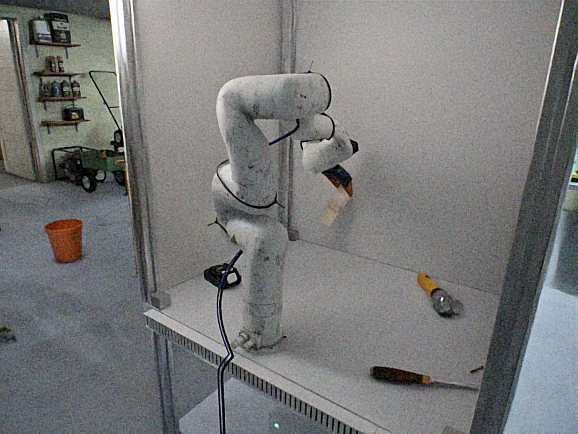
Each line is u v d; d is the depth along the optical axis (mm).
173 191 1135
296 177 1534
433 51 1138
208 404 1405
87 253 3158
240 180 791
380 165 1321
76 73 5081
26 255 3093
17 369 1873
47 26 4803
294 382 836
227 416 1356
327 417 767
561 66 445
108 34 5569
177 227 1175
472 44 1076
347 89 1322
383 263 1400
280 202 1560
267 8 1294
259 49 1304
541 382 1868
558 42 441
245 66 1267
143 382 1821
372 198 1368
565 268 3081
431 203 1253
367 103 1294
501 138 1092
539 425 1624
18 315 2305
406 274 1322
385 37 1208
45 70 4827
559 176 473
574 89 443
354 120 1335
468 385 820
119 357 1981
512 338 552
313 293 1190
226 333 990
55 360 1944
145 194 1024
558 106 463
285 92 722
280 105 733
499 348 566
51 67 4947
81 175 4825
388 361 902
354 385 827
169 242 1162
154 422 1606
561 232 3866
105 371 1882
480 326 1041
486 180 1142
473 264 1222
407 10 1151
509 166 1098
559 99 461
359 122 1327
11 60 4839
